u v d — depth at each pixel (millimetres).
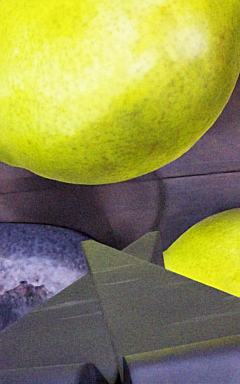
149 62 239
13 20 251
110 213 359
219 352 71
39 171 265
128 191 351
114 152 249
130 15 239
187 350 72
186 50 241
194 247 316
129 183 349
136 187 349
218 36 245
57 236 362
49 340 99
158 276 115
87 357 93
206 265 307
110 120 242
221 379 68
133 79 239
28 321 106
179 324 98
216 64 246
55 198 357
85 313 106
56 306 110
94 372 76
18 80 249
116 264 124
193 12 241
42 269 356
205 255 310
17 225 366
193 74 243
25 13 248
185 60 241
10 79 251
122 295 110
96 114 241
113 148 248
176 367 69
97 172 256
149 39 238
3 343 100
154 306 105
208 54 244
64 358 93
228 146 332
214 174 341
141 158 254
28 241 360
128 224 362
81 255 360
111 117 242
